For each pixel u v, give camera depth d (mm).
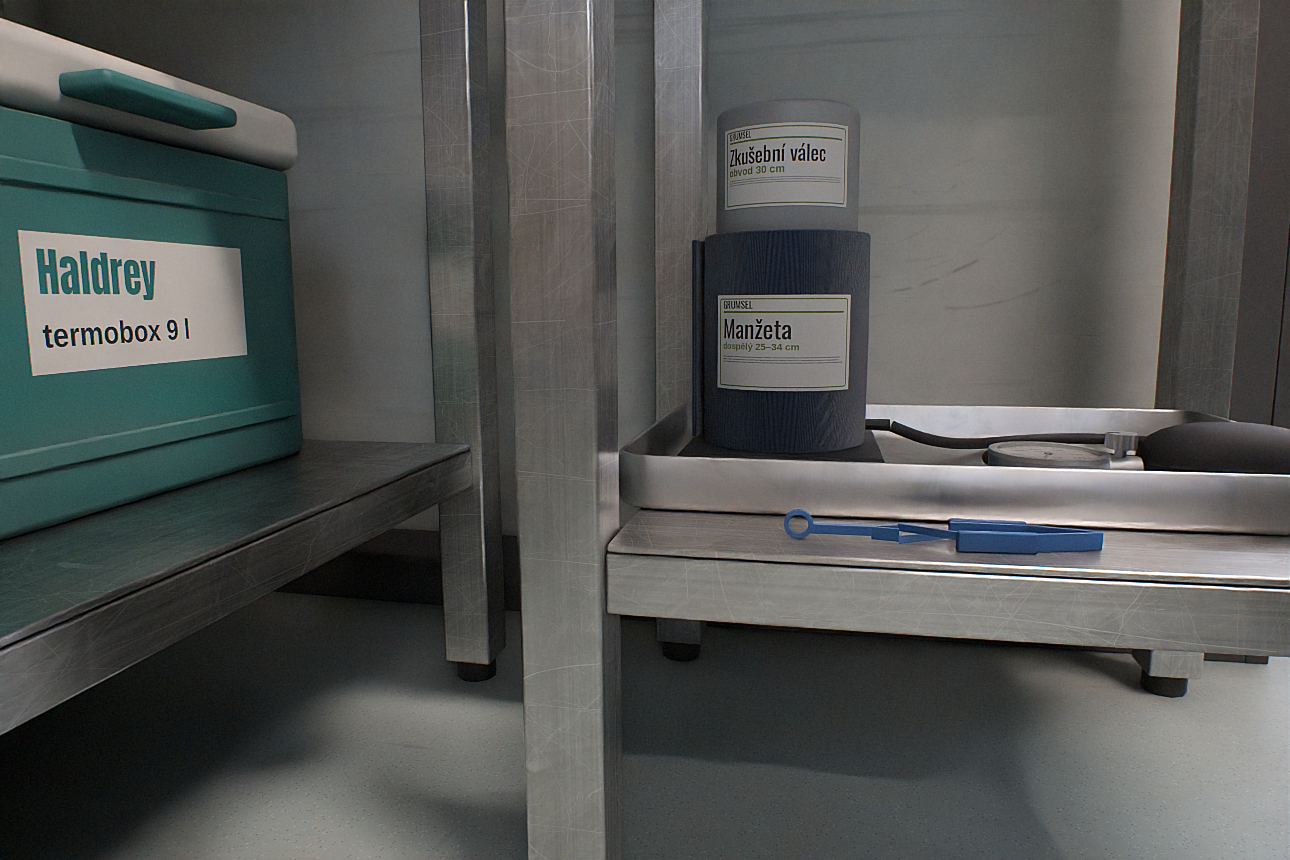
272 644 765
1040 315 708
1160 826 484
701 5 641
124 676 696
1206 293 595
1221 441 402
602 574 376
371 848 474
